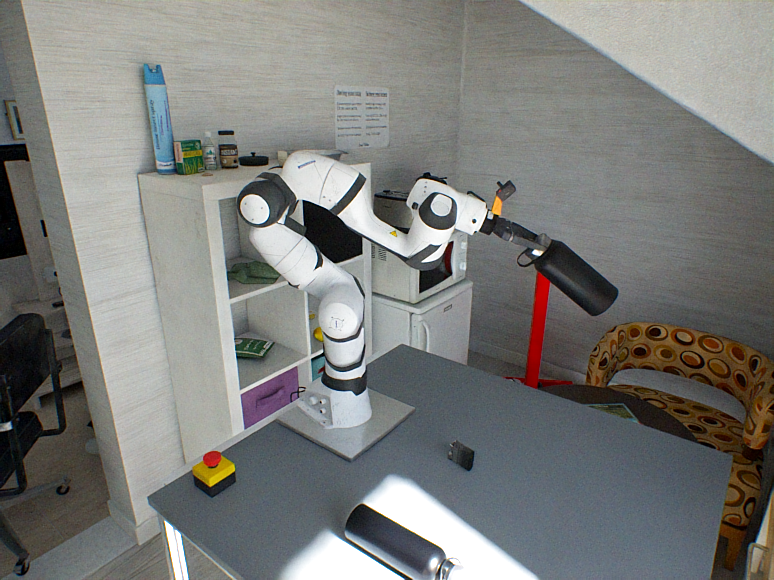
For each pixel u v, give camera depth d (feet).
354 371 4.412
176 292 5.944
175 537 3.939
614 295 3.989
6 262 11.326
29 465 8.411
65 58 5.019
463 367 5.649
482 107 10.512
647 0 4.844
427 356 5.889
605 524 3.561
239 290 5.855
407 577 3.158
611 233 9.613
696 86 4.792
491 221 3.954
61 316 10.965
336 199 3.733
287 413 4.728
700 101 4.805
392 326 7.996
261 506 3.705
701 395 9.415
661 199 8.932
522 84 9.876
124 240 5.869
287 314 6.827
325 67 7.650
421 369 5.603
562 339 10.833
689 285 9.032
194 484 3.913
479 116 10.607
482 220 3.951
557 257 3.922
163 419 6.803
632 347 8.074
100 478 8.130
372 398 4.972
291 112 7.339
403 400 5.022
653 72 4.974
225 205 6.820
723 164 8.236
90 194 5.475
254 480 3.957
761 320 8.504
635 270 9.529
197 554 6.780
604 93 9.029
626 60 5.088
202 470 3.802
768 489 7.229
